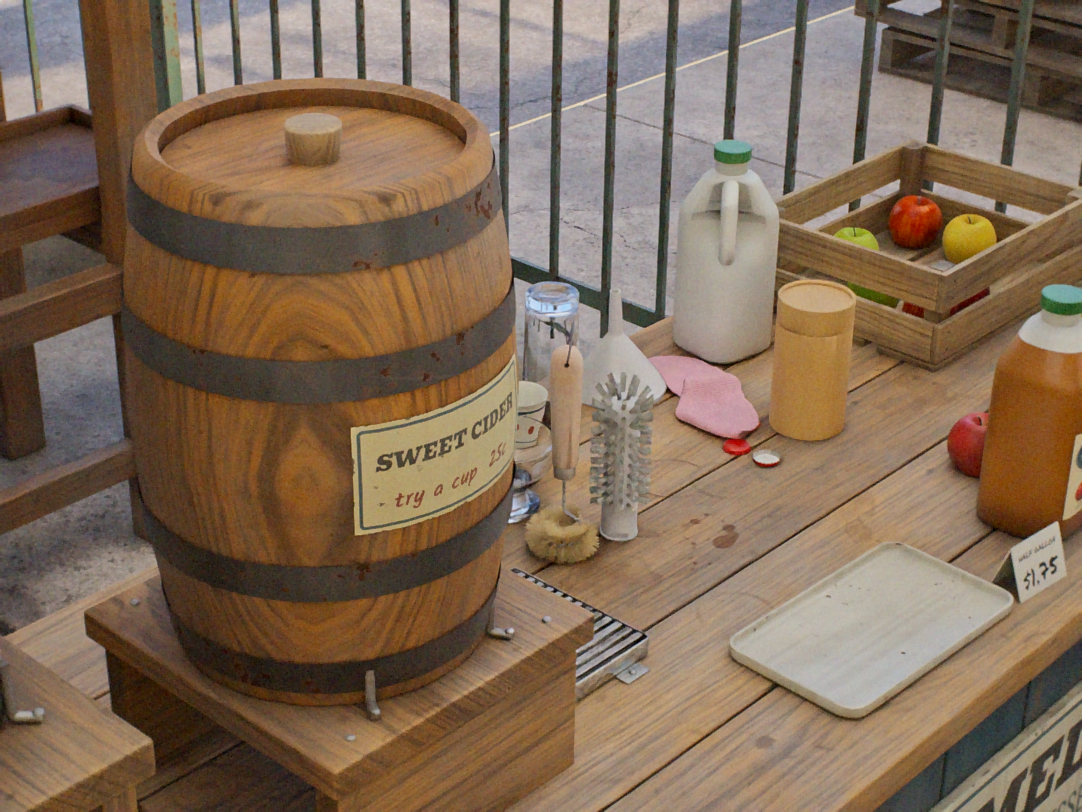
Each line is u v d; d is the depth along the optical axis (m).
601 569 1.903
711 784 1.615
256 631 1.416
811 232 2.342
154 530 1.435
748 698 1.720
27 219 3.054
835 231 2.548
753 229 2.248
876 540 1.956
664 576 1.893
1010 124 2.929
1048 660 1.827
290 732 1.426
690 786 1.612
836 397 2.122
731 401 2.209
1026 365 1.889
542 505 2.010
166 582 1.465
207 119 1.442
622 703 1.712
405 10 3.753
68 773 1.176
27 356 3.601
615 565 1.910
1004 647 1.794
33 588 3.276
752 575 1.897
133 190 1.342
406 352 1.317
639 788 1.609
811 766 1.637
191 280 1.305
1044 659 1.818
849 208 3.187
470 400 1.370
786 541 1.962
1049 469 1.911
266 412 1.319
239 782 1.610
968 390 2.249
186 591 1.435
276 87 1.467
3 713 1.212
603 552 1.930
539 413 2.095
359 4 3.838
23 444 3.661
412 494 1.365
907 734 1.677
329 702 1.450
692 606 1.848
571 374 1.829
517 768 1.574
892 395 2.235
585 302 3.696
